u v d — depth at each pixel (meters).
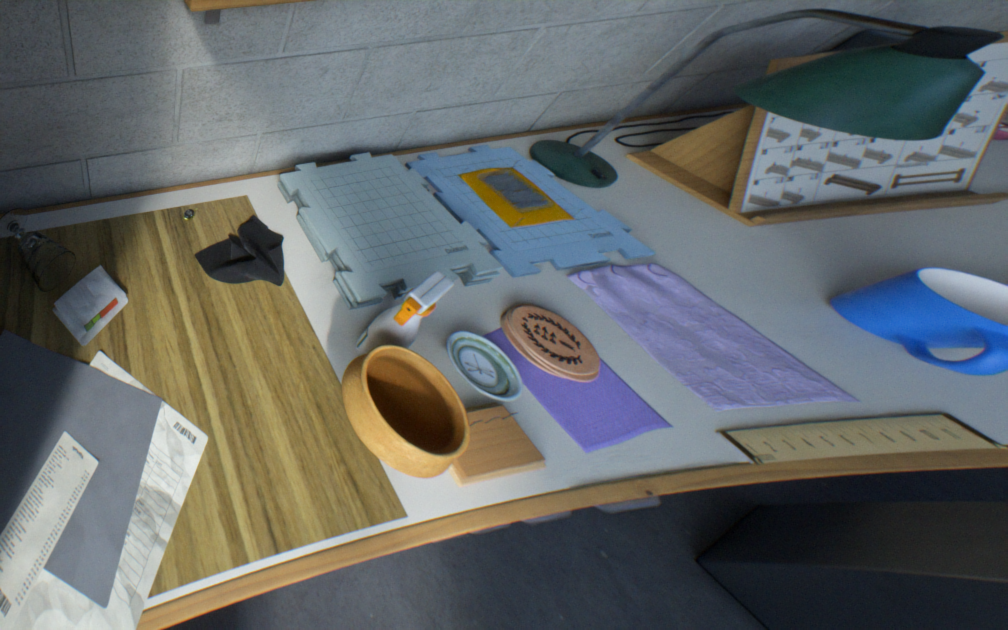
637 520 1.243
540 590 1.135
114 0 0.652
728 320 0.769
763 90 0.744
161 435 0.615
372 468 0.593
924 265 0.875
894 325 0.751
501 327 0.741
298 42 0.783
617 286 0.800
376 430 0.528
